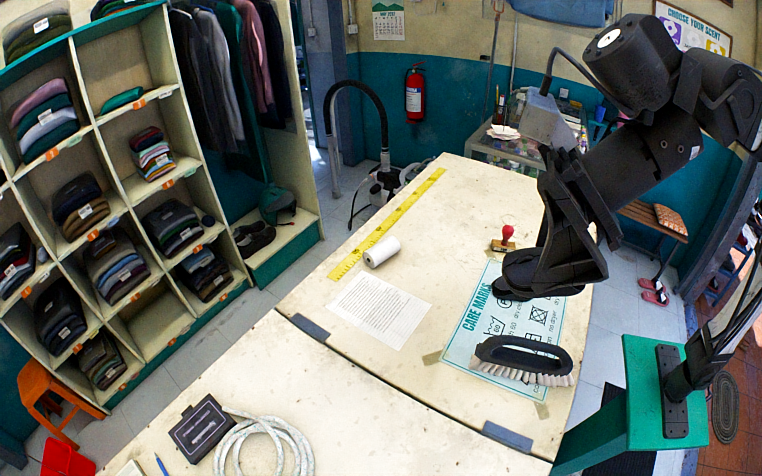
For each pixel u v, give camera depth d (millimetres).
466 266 670
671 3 775
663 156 144
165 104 1235
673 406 281
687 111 111
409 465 365
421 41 2069
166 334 1437
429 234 764
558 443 347
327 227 2284
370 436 406
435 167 1036
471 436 389
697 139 120
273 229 1873
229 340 1553
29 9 461
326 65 2725
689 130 121
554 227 204
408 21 2018
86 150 1040
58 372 843
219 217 1524
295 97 1539
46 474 566
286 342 548
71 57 627
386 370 495
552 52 183
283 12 1238
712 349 208
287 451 388
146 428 390
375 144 2957
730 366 842
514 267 282
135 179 1242
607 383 1128
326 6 2307
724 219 981
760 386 561
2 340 729
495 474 334
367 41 2328
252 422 418
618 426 393
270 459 376
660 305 1394
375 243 751
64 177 975
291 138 1753
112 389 1131
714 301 1225
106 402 1104
